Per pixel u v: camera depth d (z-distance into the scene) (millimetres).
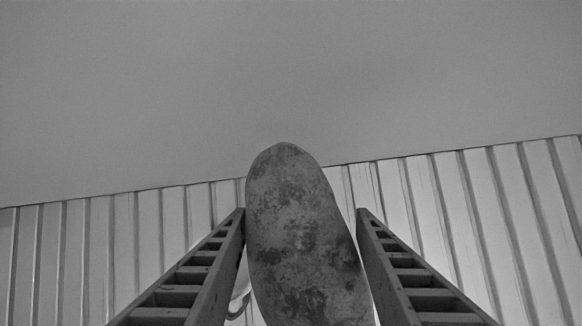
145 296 83
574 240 355
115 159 258
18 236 442
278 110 190
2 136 182
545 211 364
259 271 123
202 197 414
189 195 429
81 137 198
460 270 362
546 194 367
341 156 351
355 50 132
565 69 178
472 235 368
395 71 156
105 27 101
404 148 346
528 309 357
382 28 119
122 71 128
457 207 376
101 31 103
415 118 239
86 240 425
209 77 141
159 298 85
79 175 300
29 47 107
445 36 129
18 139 190
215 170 349
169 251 404
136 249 416
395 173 392
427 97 197
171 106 167
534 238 360
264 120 205
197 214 410
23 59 113
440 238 371
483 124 280
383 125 248
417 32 124
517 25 127
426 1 106
